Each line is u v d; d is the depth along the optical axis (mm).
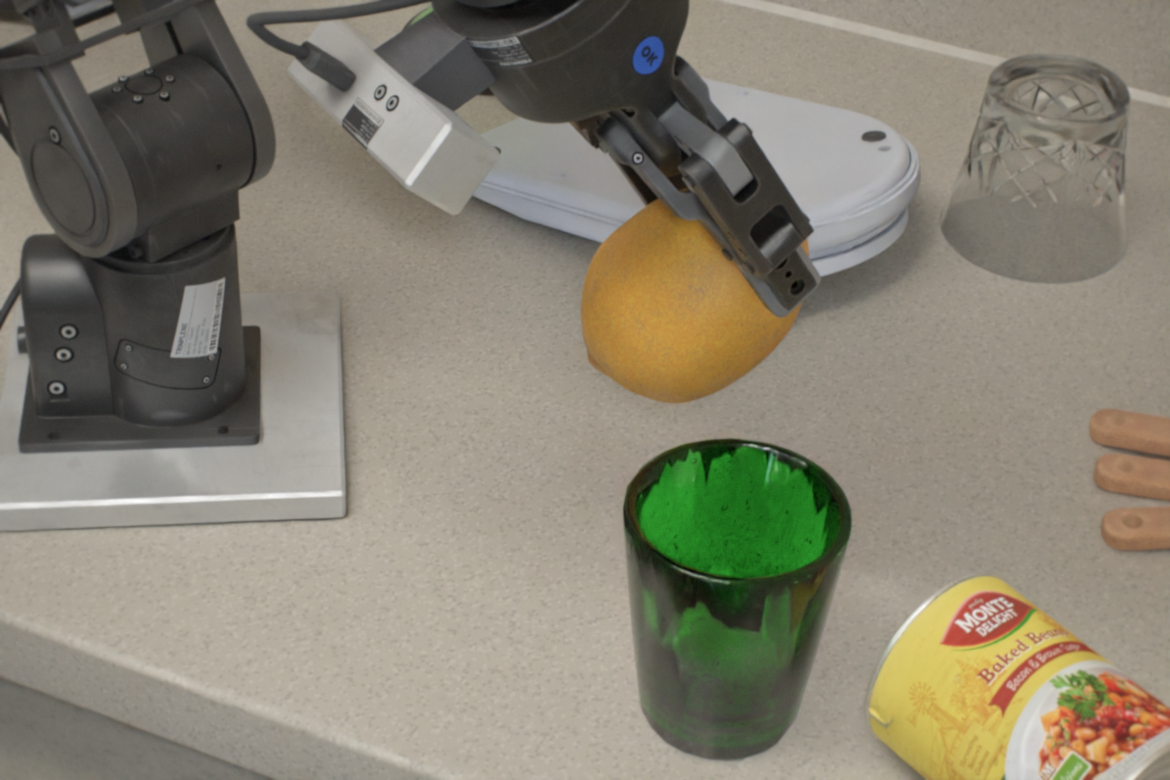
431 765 850
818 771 854
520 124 1182
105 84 1233
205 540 944
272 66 1255
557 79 739
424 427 1009
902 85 1263
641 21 736
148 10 913
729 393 1036
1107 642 915
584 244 1127
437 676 887
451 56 735
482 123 1215
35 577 923
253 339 1022
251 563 934
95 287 938
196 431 969
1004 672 797
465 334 1065
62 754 985
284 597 919
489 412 1019
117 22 1287
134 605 912
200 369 958
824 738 868
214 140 910
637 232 845
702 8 1325
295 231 1127
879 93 1255
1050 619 824
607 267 848
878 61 1283
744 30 1306
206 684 879
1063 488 991
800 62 1279
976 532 966
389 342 1058
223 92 915
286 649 896
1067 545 961
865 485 988
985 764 791
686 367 839
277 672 885
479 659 895
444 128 708
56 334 947
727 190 749
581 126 808
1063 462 1005
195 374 958
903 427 1021
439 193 718
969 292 1106
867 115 1236
